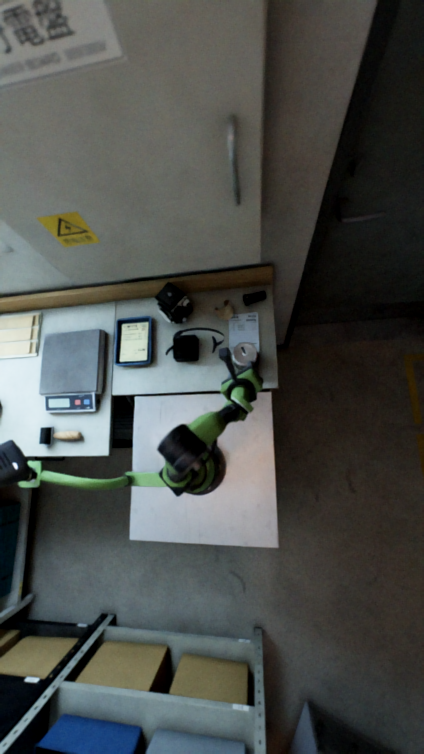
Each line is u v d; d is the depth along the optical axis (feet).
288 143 1.912
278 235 2.762
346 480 5.398
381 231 3.360
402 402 5.492
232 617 5.283
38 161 1.517
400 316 5.706
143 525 3.186
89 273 2.512
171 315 3.250
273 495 3.017
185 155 1.494
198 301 3.572
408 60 1.874
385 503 5.215
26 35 1.061
